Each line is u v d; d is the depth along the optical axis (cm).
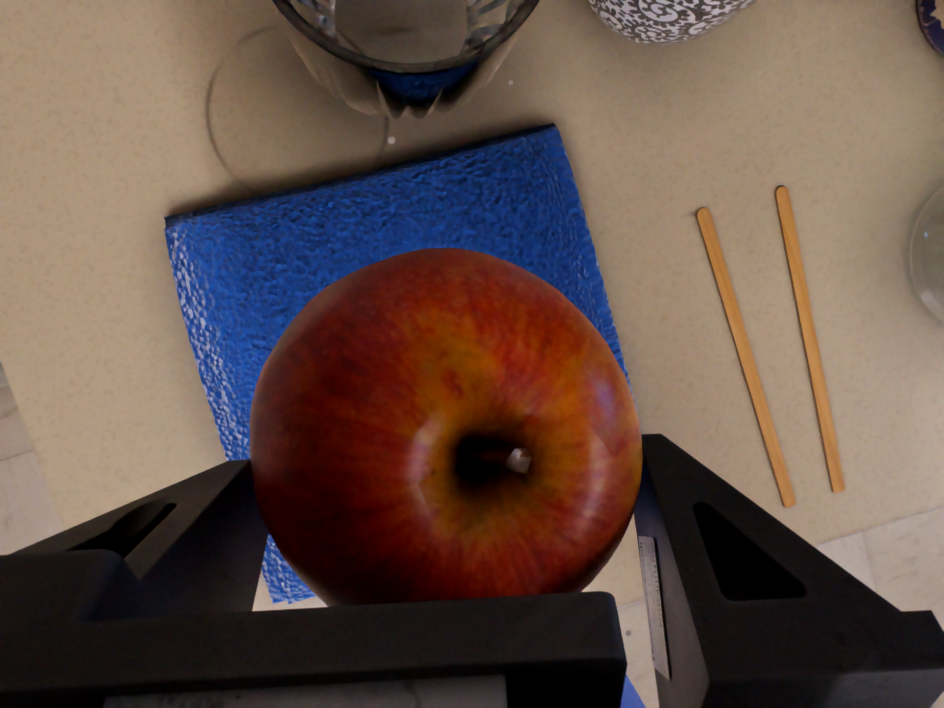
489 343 10.0
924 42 29.9
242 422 27.0
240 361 26.7
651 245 29.6
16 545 115.5
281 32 27.0
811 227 30.4
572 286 28.3
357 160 27.9
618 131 28.9
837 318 31.0
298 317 11.5
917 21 29.8
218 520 11.0
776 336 30.8
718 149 29.5
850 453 31.9
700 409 30.8
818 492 31.9
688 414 30.7
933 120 30.4
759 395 30.9
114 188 27.0
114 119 26.7
